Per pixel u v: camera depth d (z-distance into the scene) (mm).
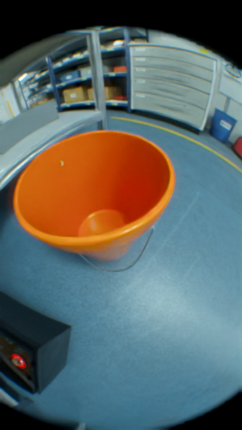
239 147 624
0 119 3153
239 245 371
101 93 369
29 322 221
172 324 291
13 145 377
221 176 546
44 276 373
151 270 369
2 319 161
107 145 256
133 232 130
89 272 376
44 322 261
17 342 121
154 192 232
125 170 298
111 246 141
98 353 263
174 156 609
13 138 353
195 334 261
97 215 452
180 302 318
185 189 497
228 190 499
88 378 212
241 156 650
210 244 387
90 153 274
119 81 934
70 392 165
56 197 293
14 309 251
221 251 371
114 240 128
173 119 821
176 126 861
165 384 176
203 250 380
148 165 232
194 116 631
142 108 843
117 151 263
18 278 368
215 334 243
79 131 820
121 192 369
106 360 251
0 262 394
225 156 666
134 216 387
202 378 147
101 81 301
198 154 635
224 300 293
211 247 382
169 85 471
